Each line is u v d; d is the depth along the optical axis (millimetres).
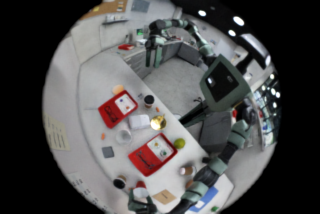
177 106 1713
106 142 334
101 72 561
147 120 445
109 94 484
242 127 161
